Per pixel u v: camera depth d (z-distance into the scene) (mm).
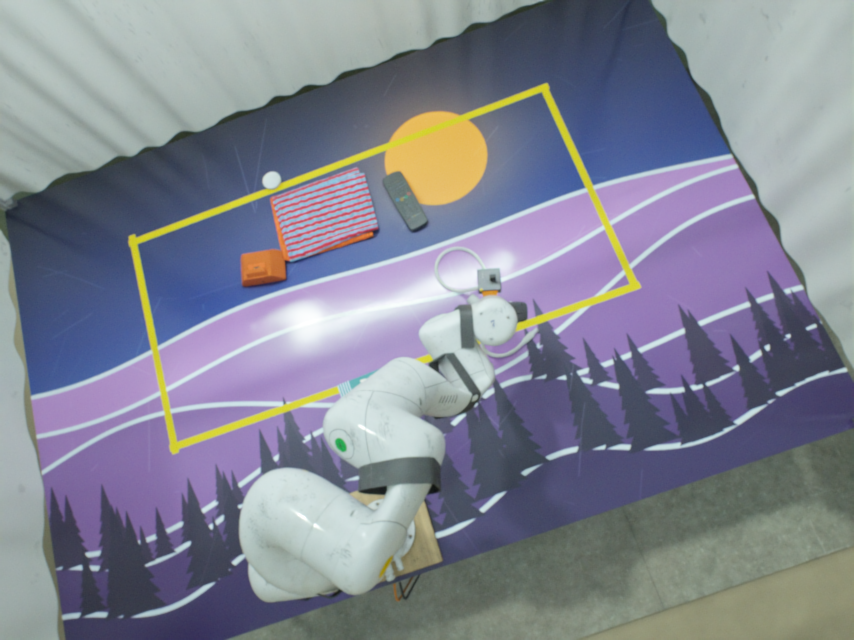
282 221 1283
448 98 1324
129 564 1161
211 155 1364
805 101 968
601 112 1270
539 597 1802
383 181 1272
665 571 1777
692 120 1240
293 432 1184
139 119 1287
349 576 528
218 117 1376
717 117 2103
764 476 1806
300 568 609
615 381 1131
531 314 1183
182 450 1204
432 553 1085
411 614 1834
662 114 1251
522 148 1272
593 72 1295
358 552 530
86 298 1315
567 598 1792
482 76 1326
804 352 1102
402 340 1202
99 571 1165
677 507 1815
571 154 1254
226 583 1130
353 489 1143
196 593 1132
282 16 1154
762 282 1142
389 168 1300
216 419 1211
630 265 1182
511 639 1784
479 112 1305
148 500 1187
